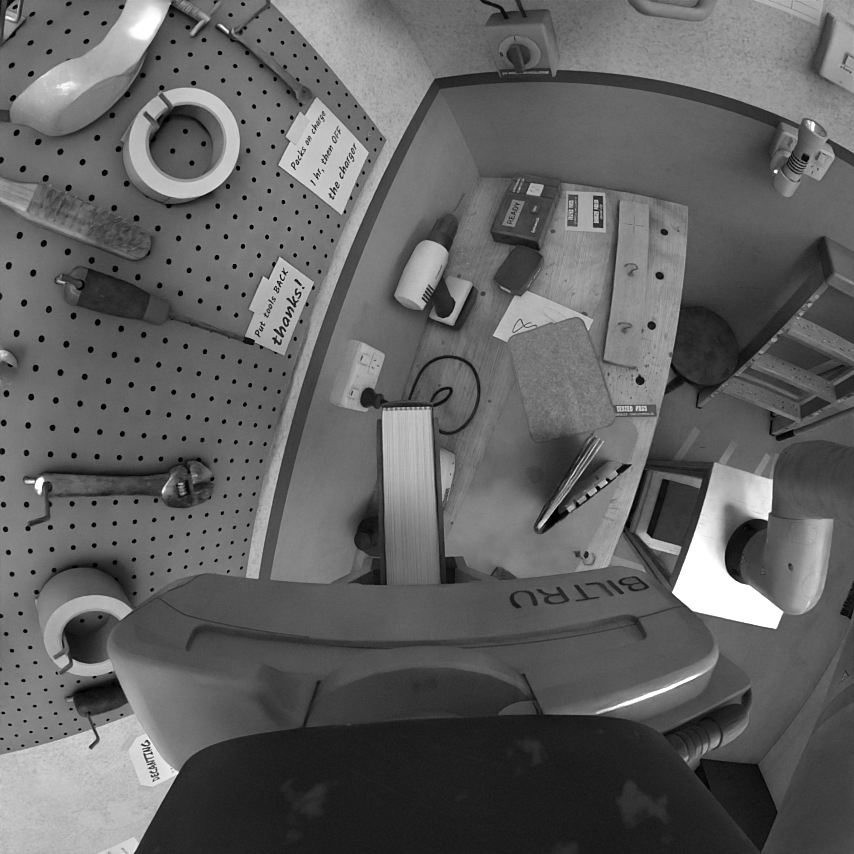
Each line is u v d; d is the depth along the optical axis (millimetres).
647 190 595
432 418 168
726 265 688
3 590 135
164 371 286
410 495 157
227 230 292
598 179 636
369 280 565
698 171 459
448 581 160
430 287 576
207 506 378
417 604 110
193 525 362
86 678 214
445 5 288
